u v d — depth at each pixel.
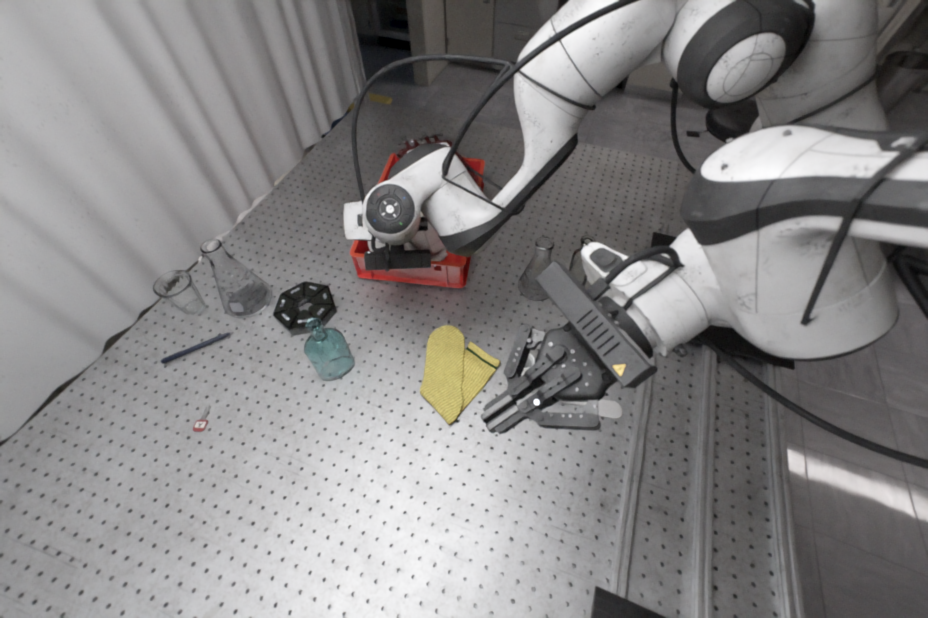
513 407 0.420
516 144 1.314
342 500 0.711
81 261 0.809
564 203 1.149
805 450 1.646
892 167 0.217
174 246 0.971
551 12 2.974
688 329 0.386
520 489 0.719
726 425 0.782
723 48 0.422
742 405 0.805
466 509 0.701
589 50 0.466
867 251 0.281
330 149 1.307
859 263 0.280
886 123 0.569
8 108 0.674
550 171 0.568
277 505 0.708
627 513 0.681
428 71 3.251
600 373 0.404
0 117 0.668
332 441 0.770
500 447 0.762
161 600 0.637
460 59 0.549
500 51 3.298
